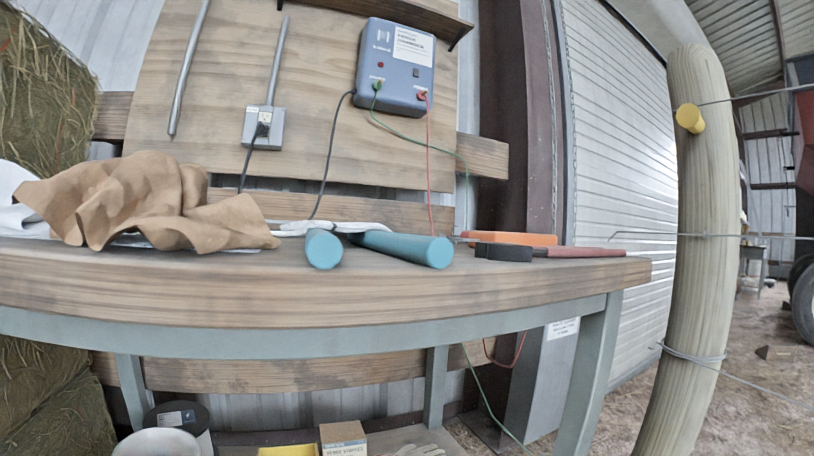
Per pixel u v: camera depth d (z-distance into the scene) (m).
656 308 1.617
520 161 1.138
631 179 1.416
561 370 0.911
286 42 0.699
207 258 0.169
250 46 0.657
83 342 0.129
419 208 0.872
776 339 1.447
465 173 0.996
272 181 0.900
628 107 1.456
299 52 0.717
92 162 0.162
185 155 0.605
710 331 0.319
